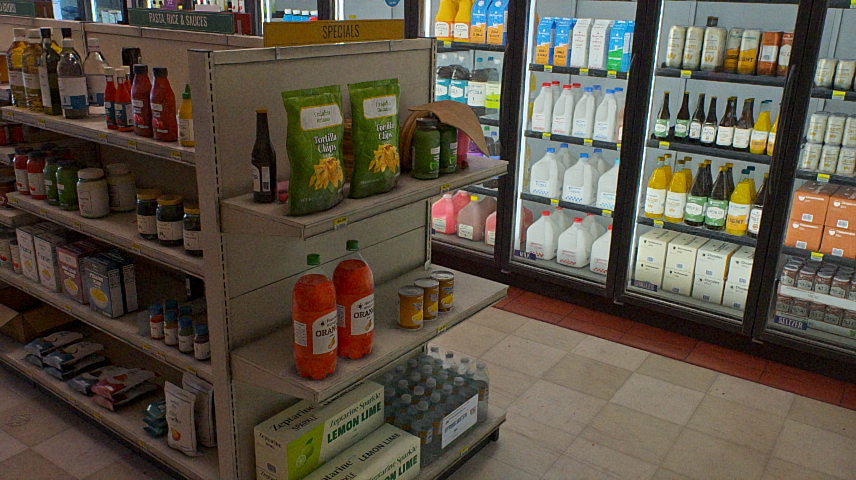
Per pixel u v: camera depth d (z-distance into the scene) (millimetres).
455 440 2431
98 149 2929
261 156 1792
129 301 2489
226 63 1783
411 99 2395
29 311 3279
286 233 1726
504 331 3562
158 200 2165
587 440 2712
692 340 3498
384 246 2447
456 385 2546
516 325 3629
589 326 3616
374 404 2245
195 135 1819
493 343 3438
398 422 2295
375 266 2431
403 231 2514
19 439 2630
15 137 2809
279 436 1997
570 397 2997
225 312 1943
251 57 1839
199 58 1737
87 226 2394
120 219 2432
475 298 2365
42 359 2796
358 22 2105
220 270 1899
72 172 2480
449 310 2258
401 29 2262
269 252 2035
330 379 1855
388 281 2483
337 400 2177
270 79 1907
